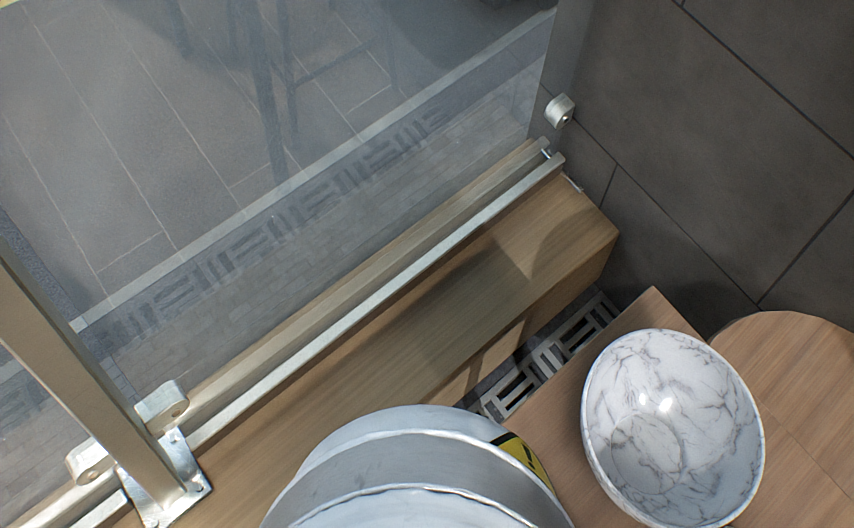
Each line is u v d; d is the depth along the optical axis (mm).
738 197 1052
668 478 563
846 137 870
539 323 1361
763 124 957
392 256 1272
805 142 919
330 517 120
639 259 1314
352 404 1147
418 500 119
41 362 663
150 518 1048
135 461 901
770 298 1095
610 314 1459
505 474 138
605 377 563
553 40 1222
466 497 125
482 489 127
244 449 1107
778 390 901
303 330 1200
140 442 879
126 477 1072
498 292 1252
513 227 1314
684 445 570
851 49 816
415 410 190
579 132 1281
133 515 1056
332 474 135
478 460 138
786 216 998
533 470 178
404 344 1198
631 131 1170
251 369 1165
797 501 565
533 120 1379
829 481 574
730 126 1003
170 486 1015
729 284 1153
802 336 936
